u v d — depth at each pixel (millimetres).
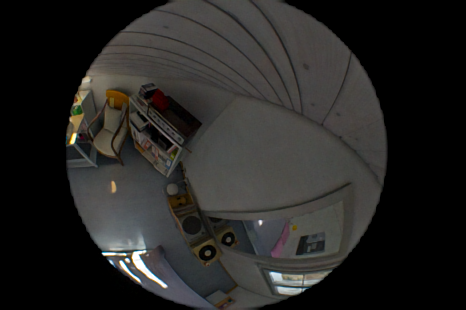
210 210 1052
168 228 984
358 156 152
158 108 558
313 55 54
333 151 276
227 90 706
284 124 477
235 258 739
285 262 307
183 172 1619
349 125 118
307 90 170
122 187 795
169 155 941
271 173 544
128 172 966
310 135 371
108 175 666
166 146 854
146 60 225
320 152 333
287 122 463
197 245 844
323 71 69
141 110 580
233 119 759
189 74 493
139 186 1017
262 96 483
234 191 765
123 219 569
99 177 513
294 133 438
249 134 657
